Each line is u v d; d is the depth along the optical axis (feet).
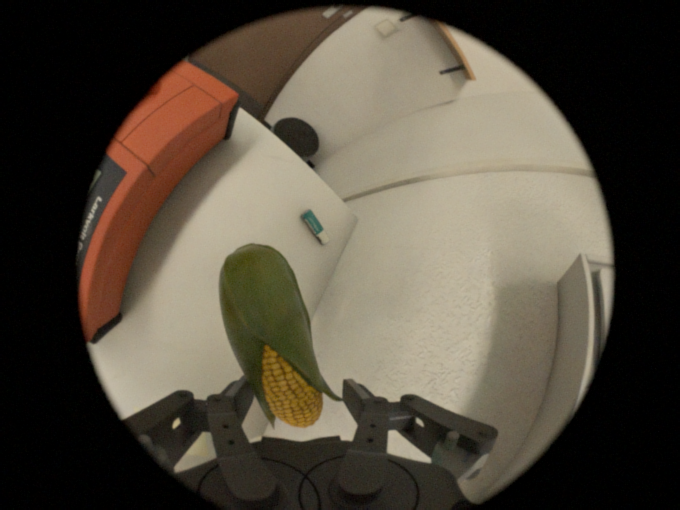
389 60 0.828
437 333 0.361
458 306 0.356
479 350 0.267
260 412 0.501
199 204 0.342
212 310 0.404
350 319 0.574
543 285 0.199
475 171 0.466
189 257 0.343
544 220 0.225
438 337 0.354
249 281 0.253
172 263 0.301
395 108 1.610
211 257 0.397
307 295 0.672
